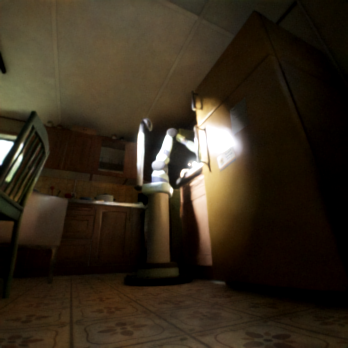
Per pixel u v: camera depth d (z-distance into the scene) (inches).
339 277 23.90
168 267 54.71
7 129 118.67
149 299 32.96
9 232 53.76
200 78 99.35
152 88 104.29
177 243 73.75
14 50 82.46
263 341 15.28
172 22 75.00
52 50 83.32
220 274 42.93
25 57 85.65
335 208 27.74
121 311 25.68
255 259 35.39
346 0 53.41
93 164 118.98
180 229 76.48
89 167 117.20
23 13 69.68
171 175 147.52
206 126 58.13
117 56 87.01
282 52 43.22
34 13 70.04
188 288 43.78
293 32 69.09
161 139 149.43
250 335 16.57
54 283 60.50
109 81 99.20
